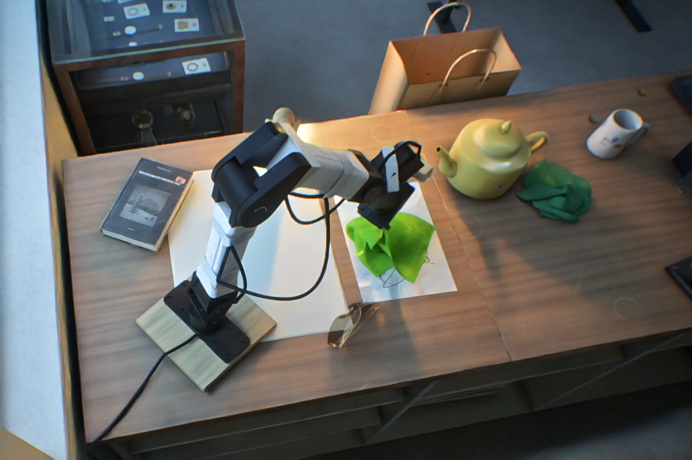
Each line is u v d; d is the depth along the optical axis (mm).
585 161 1302
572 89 1398
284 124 761
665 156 1312
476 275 1170
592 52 2773
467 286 1159
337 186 846
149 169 1238
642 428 1979
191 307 1034
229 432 1307
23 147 1231
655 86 1406
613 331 1120
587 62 2743
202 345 1076
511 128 1163
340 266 1175
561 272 1176
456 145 1209
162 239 1191
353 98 2622
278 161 765
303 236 1205
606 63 2742
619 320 1131
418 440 1950
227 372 1073
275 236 1204
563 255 1194
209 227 1210
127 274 1160
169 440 1297
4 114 1271
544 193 1233
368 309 1134
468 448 1941
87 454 1020
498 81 1361
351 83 2663
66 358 1068
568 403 1891
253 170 757
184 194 1237
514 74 1347
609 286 1163
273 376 1071
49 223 1149
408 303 1140
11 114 1271
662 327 1125
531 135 1193
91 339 1098
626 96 1391
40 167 1209
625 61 2750
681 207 1251
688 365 1952
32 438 963
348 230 1205
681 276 1157
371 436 1721
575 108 1371
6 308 1066
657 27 2856
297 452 1808
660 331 1122
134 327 1110
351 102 2612
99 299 1135
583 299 1150
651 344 1342
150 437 1300
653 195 1263
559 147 1319
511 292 1154
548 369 1405
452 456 1928
